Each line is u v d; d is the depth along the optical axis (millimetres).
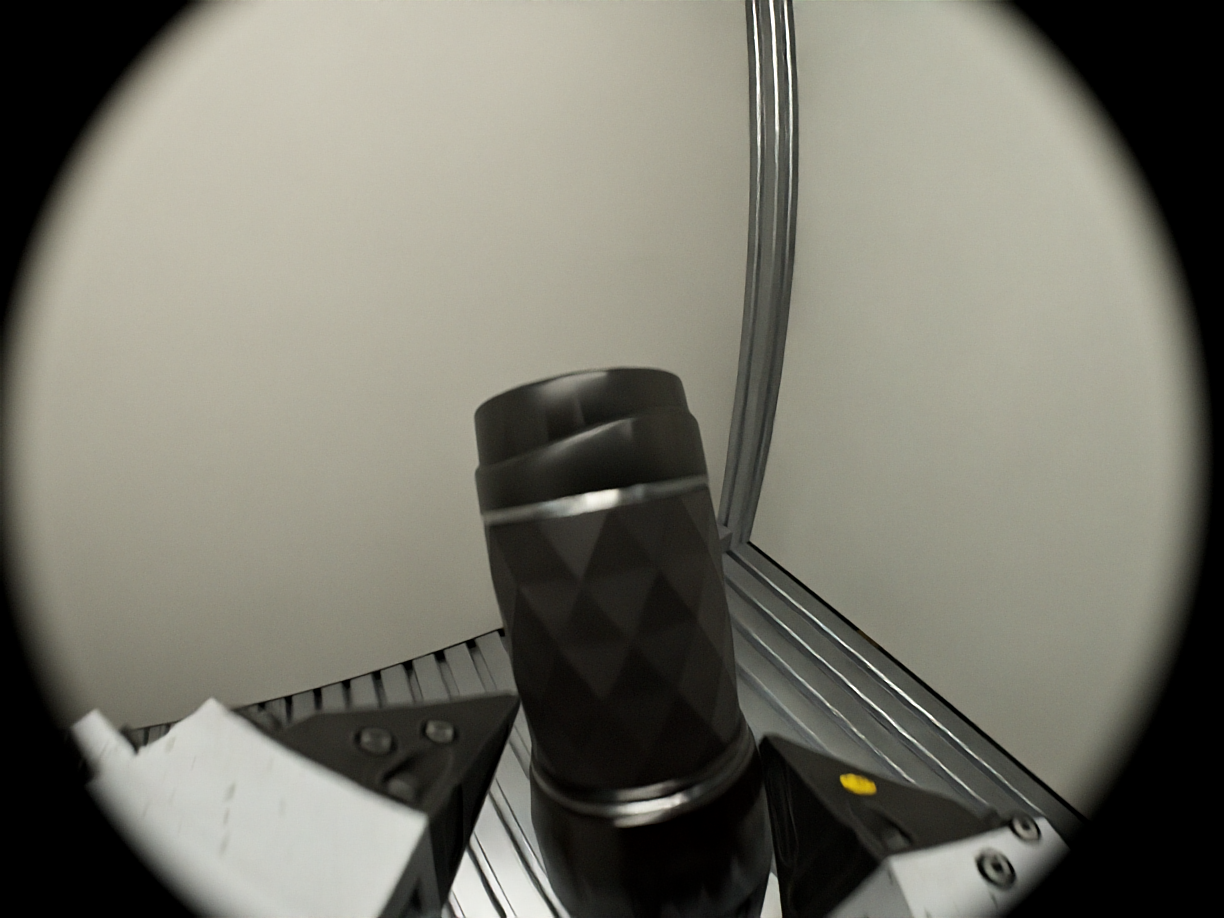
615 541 80
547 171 228
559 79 200
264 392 201
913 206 214
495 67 180
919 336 246
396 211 198
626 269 286
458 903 166
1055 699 168
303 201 168
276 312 187
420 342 240
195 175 126
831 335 315
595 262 273
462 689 320
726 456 432
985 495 225
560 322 281
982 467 224
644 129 241
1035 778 553
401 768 55
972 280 197
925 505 273
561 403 83
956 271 205
